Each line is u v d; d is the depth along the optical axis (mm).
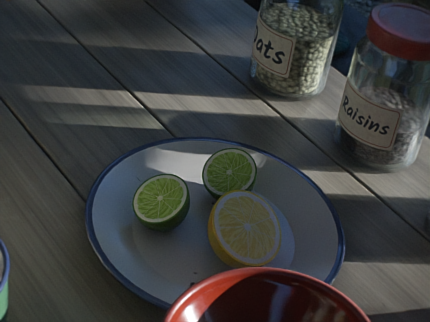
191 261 590
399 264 624
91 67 779
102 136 697
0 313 445
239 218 583
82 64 781
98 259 582
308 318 461
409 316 583
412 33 658
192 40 851
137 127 714
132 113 730
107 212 606
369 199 682
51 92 737
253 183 632
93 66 781
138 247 594
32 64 769
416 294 601
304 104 783
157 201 601
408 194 695
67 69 771
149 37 840
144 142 699
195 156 676
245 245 574
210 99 766
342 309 451
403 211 676
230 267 591
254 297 467
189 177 665
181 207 592
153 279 564
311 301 462
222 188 632
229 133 727
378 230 652
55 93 737
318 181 691
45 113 711
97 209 602
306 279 463
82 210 620
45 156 664
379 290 599
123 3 890
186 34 857
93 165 664
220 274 462
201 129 726
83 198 635
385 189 696
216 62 821
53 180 643
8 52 779
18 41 797
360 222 657
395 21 671
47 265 571
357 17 2524
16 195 623
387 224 660
